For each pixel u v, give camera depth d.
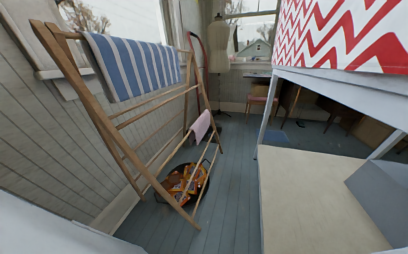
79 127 0.419
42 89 0.310
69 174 0.395
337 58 0.157
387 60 0.085
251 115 1.934
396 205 0.339
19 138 0.275
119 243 0.358
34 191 0.306
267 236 0.403
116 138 0.262
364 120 1.126
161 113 0.942
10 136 0.259
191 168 0.850
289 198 0.528
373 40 0.097
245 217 0.634
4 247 0.091
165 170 0.972
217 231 0.578
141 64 0.355
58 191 0.364
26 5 0.246
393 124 0.093
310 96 1.538
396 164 0.417
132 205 0.687
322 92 0.205
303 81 0.285
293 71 0.334
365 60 0.104
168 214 0.659
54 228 0.178
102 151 0.516
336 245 0.354
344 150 1.067
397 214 0.332
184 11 1.030
